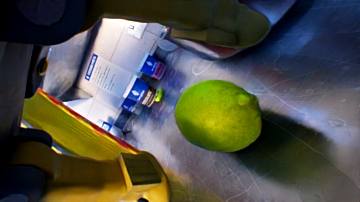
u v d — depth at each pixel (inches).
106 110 33.60
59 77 24.77
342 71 1.98
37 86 2.56
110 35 28.19
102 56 29.98
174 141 6.58
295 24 3.22
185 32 2.08
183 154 5.29
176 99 9.45
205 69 7.40
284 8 3.21
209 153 4.04
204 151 4.29
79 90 32.97
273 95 3.00
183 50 14.53
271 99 3.00
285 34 3.40
